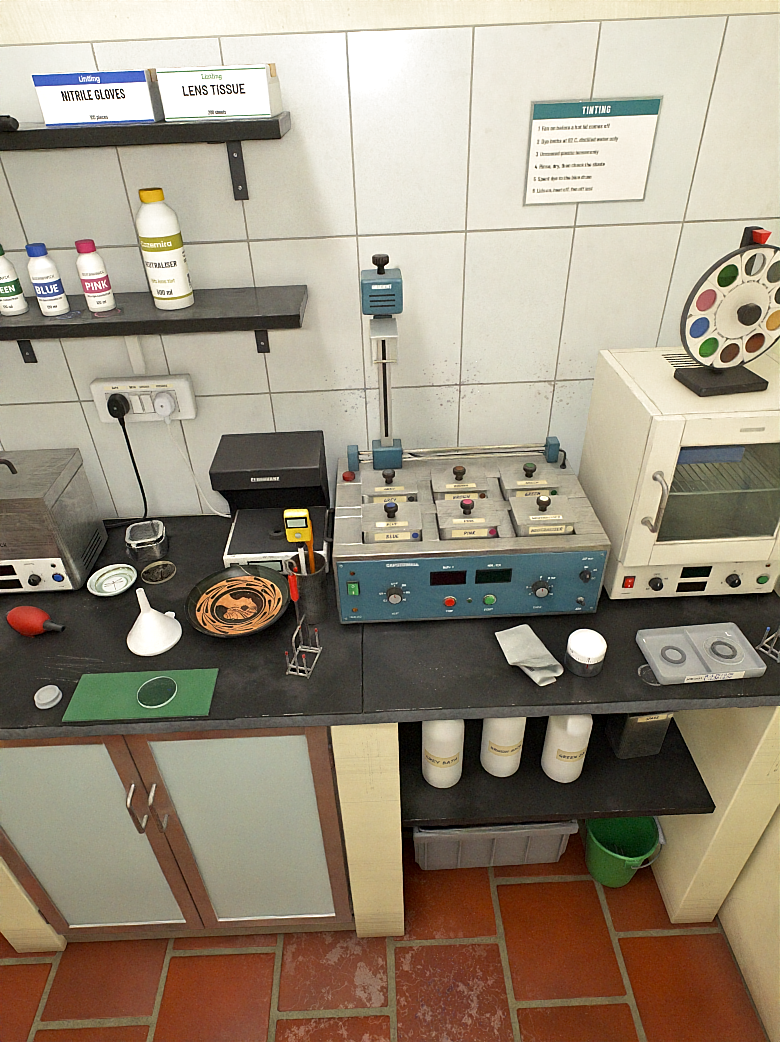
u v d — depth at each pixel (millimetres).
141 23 1013
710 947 1529
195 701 1085
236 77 930
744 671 1077
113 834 1291
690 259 1233
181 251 1104
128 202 1153
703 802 1336
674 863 1539
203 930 1565
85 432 1410
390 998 1470
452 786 1385
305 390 1367
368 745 1133
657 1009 1434
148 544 1380
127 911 1479
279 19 1014
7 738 1074
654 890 1637
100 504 1518
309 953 1548
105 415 1345
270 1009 1461
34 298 1226
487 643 1175
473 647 1168
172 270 1103
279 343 1306
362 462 1343
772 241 1218
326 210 1167
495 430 1434
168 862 1348
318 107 1076
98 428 1405
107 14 1005
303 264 1220
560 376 1364
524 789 1374
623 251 1222
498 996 1464
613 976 1488
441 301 1267
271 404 1385
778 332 1051
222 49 1028
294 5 1005
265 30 1022
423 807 1349
